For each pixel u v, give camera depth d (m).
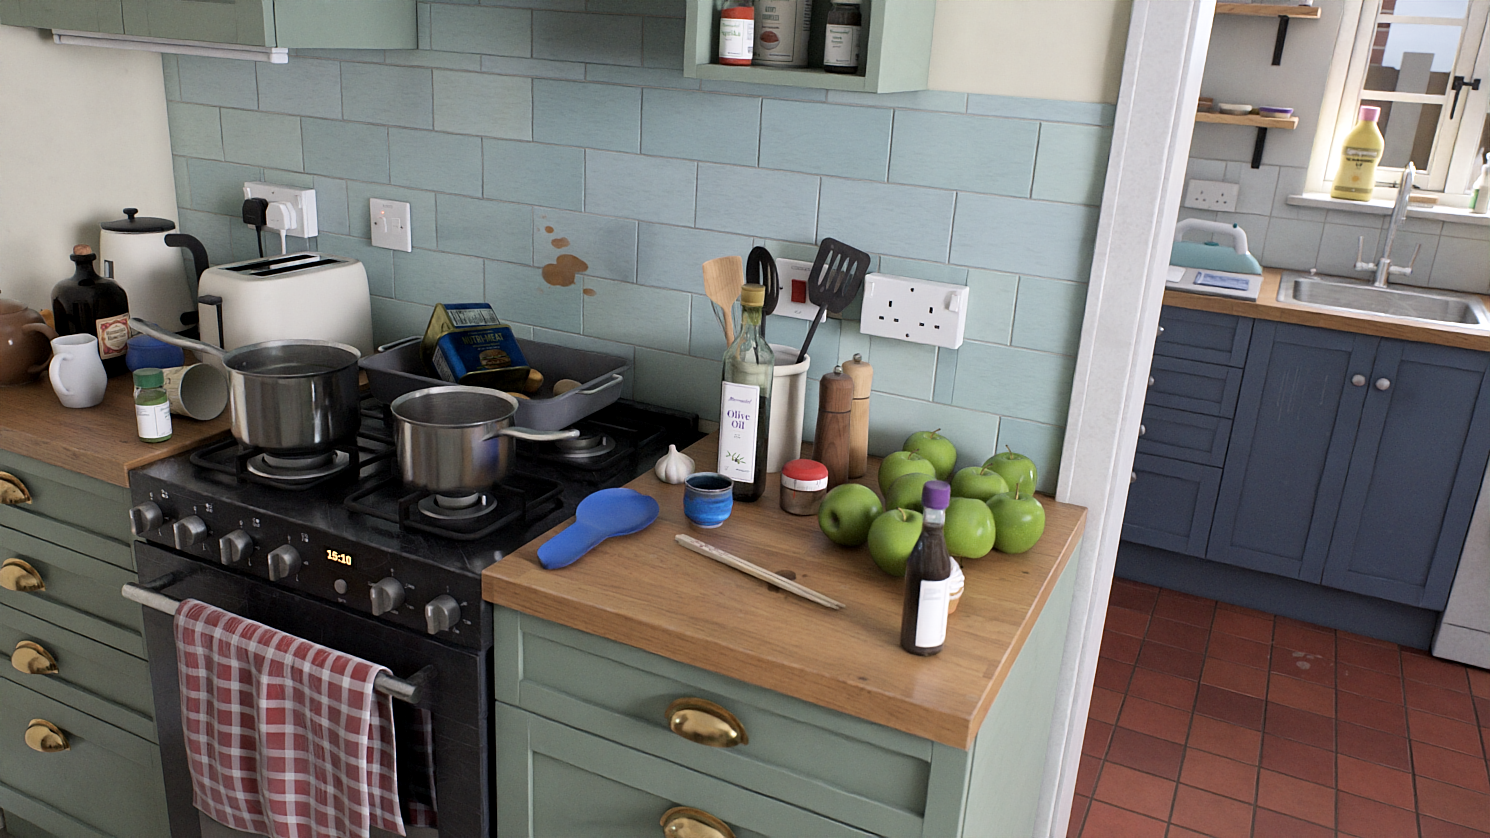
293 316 1.850
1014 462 1.564
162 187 2.243
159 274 2.031
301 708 1.440
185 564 1.567
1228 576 3.361
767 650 1.198
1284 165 3.481
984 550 1.396
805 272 1.712
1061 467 1.616
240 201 2.199
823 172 1.667
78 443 1.631
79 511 1.697
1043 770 1.760
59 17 1.826
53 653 1.832
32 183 2.013
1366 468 3.056
